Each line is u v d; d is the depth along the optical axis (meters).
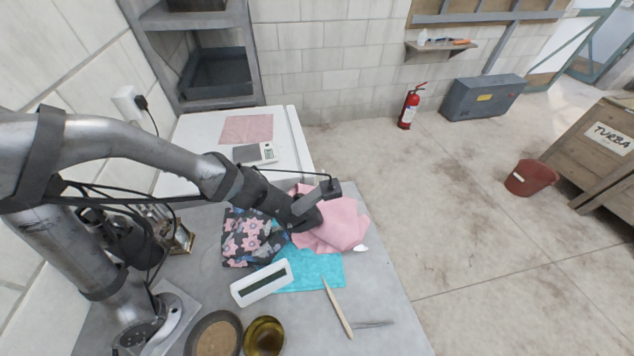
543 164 1.811
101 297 0.324
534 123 2.643
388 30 1.973
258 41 1.806
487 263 1.463
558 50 2.733
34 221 0.226
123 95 0.691
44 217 0.231
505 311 1.272
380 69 2.225
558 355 1.139
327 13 1.772
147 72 0.929
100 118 0.224
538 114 2.788
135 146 0.248
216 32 1.699
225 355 0.446
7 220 0.217
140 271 0.560
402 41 2.071
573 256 1.510
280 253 0.595
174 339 0.458
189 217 0.672
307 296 0.528
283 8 1.684
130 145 0.244
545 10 2.126
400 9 1.871
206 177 0.326
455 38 2.158
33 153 0.182
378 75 2.268
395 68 2.256
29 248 0.412
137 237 0.496
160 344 0.451
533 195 1.873
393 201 1.802
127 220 0.478
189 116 1.072
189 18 0.900
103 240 0.441
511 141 2.389
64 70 0.543
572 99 3.083
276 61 1.948
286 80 2.092
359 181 1.947
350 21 1.853
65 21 0.574
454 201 1.814
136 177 0.748
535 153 2.257
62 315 0.450
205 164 0.326
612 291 1.357
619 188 1.499
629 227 1.674
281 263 0.499
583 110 2.878
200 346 0.452
